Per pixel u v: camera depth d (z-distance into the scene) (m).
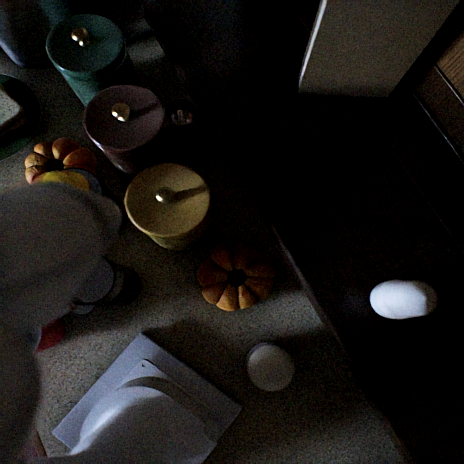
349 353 0.467
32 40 0.600
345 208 0.510
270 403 0.544
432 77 0.511
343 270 0.490
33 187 0.241
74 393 0.545
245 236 0.602
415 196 0.515
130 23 0.636
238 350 0.561
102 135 0.495
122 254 0.593
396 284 0.403
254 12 0.583
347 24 0.412
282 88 0.552
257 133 0.535
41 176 0.586
